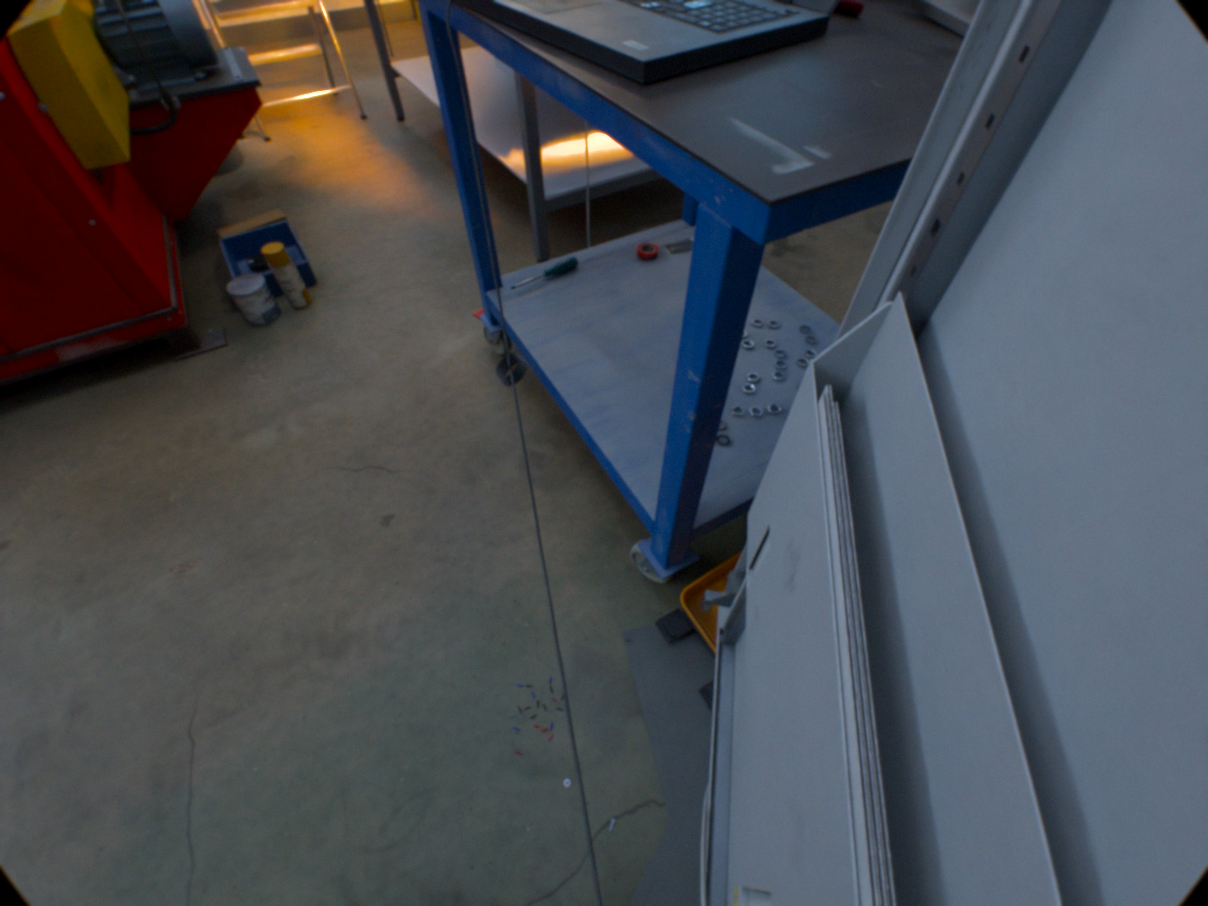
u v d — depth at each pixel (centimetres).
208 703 96.3
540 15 58.2
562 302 130.5
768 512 42.4
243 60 174.5
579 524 119.8
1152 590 14.5
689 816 84.0
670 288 134.1
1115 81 18.3
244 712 95.4
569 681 99.0
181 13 151.5
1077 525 17.5
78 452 132.3
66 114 117.2
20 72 107.7
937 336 29.0
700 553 115.3
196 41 156.3
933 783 20.2
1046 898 14.1
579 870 81.6
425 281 176.8
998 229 24.5
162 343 157.9
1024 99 21.5
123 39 149.0
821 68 53.8
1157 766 13.6
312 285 175.3
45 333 132.5
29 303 126.7
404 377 148.7
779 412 107.5
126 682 98.5
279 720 94.7
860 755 20.5
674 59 50.7
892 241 35.2
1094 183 18.8
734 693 71.5
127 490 125.2
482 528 119.1
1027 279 21.9
